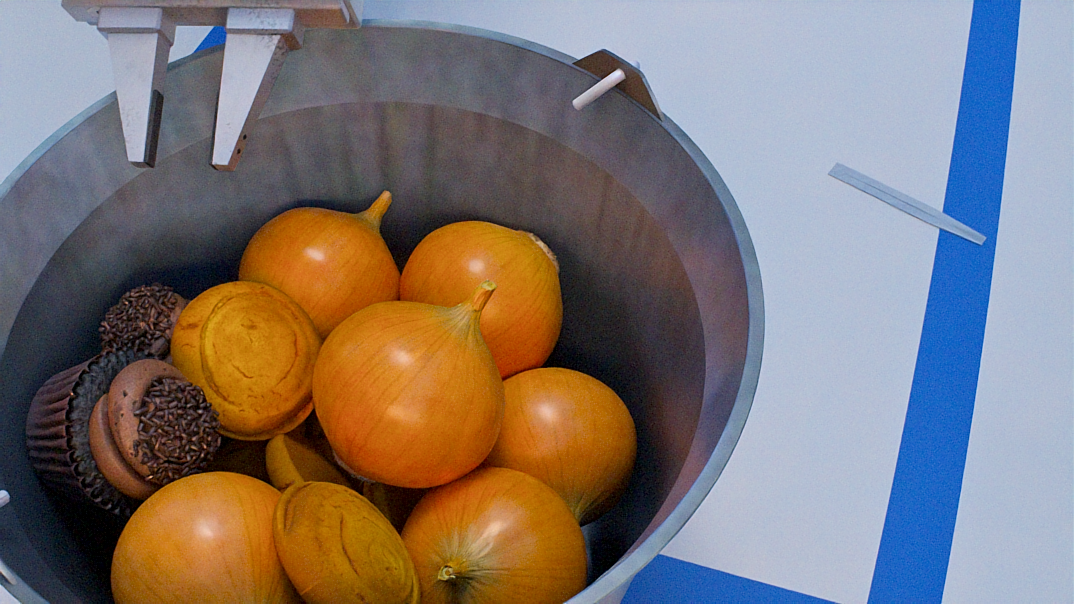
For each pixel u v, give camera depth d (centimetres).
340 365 47.9
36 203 51.2
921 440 69.4
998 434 69.5
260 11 50.3
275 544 44.4
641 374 57.1
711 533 66.0
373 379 47.1
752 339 44.2
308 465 53.6
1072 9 94.9
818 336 74.2
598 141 54.4
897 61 90.4
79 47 93.5
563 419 53.8
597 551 64.7
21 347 50.3
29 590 38.3
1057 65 90.3
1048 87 88.6
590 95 52.4
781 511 66.7
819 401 71.2
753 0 95.1
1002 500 66.7
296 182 60.2
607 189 55.1
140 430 46.3
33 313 51.3
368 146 59.5
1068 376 71.9
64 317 53.5
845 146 84.6
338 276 55.6
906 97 87.8
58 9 96.8
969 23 93.4
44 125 87.8
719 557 65.1
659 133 51.5
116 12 50.7
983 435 69.5
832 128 85.8
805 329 74.6
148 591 43.5
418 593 47.5
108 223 54.8
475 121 57.6
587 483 54.1
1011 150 84.3
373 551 45.9
